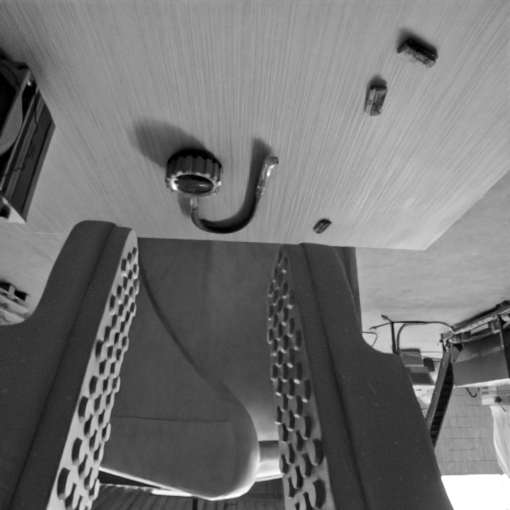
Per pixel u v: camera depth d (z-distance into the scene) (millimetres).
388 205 559
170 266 944
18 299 4025
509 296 3727
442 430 8300
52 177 515
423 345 6432
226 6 284
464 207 552
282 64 335
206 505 7131
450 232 2453
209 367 780
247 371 890
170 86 363
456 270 3088
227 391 724
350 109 384
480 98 355
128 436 799
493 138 408
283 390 61
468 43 300
